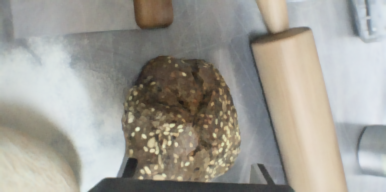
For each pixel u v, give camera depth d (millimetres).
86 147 318
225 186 201
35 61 295
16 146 252
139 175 326
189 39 374
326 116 396
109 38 329
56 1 298
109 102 329
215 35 391
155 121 324
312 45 383
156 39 354
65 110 308
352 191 527
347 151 518
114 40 331
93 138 322
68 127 310
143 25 328
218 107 342
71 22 304
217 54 392
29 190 248
